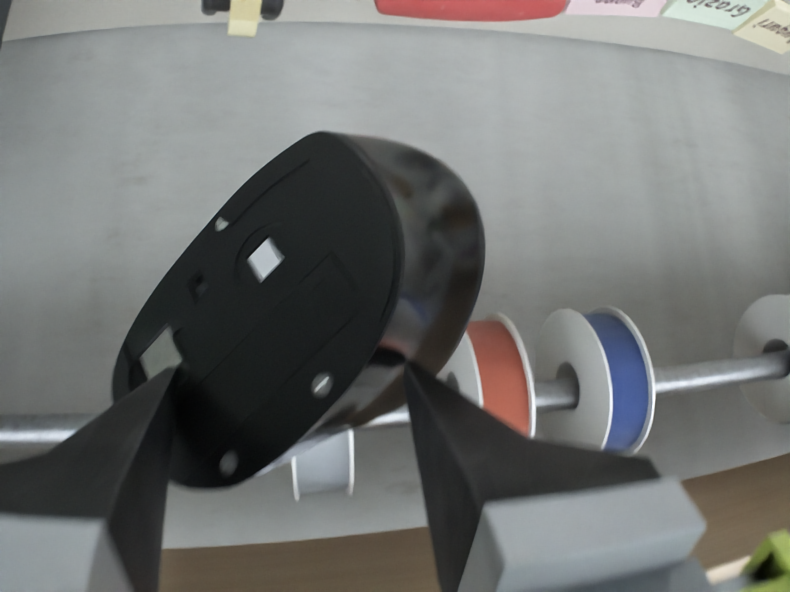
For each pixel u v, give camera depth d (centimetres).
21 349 37.6
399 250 11.3
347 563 30.7
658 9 43.4
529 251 46.3
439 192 13.7
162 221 41.2
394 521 40.8
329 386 11.0
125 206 40.8
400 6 37.7
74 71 41.7
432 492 11.4
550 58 50.1
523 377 28.2
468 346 28.6
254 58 44.7
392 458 41.5
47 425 26.7
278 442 11.1
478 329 30.4
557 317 34.3
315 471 26.5
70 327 38.7
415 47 47.6
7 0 28.0
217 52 44.2
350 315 11.4
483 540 8.3
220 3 34.0
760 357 35.8
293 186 13.4
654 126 51.1
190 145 42.5
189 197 41.9
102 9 39.5
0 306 37.8
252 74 44.4
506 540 7.8
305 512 39.7
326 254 12.2
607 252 47.7
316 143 13.5
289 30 45.7
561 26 48.2
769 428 48.3
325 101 45.2
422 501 41.4
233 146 43.2
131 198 41.0
